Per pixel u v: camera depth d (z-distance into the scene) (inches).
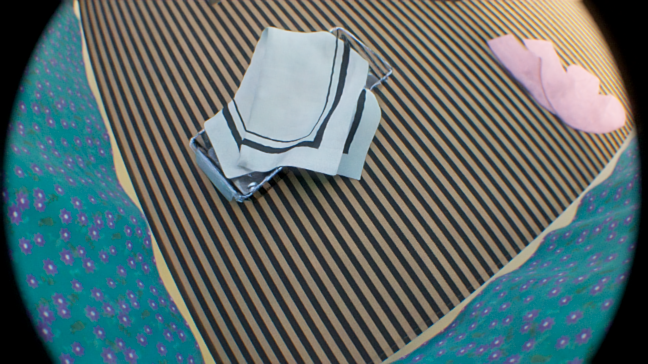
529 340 8.82
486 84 19.16
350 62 17.17
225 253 16.19
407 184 17.16
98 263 11.35
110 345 9.09
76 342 7.71
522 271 14.36
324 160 14.70
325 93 17.16
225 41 20.63
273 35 15.74
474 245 16.04
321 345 14.72
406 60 19.79
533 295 10.93
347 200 16.95
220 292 15.58
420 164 17.52
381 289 15.48
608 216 11.80
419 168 17.44
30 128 11.01
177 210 16.97
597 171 17.17
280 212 16.82
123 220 14.39
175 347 12.69
